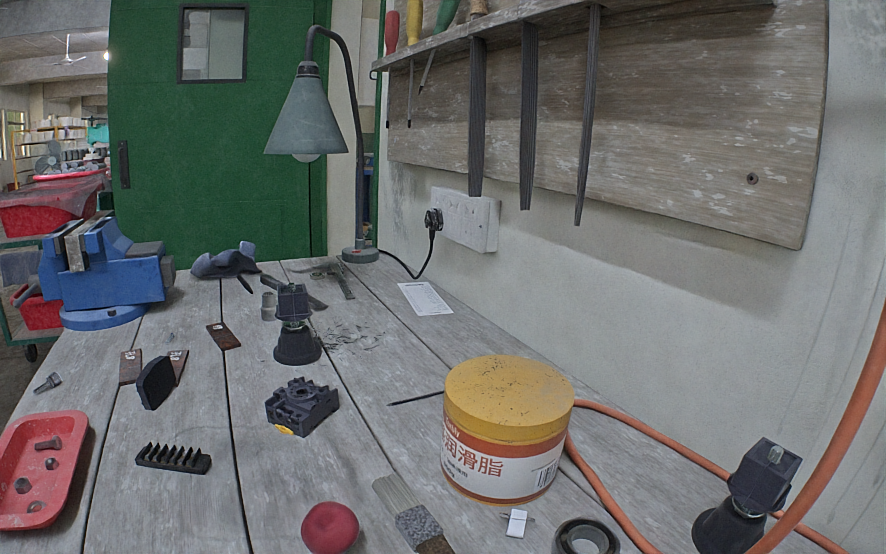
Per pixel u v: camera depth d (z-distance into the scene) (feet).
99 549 0.741
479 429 1.017
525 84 1.523
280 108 5.758
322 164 6.424
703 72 1.043
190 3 4.748
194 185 5.593
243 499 1.021
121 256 1.909
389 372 1.755
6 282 4.542
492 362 1.271
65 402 1.250
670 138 1.183
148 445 1.089
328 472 1.168
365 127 9.329
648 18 1.133
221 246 6.015
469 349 1.995
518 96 1.791
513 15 1.450
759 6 0.829
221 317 2.186
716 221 1.087
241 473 1.112
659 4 1.066
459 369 1.223
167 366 1.420
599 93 1.400
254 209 6.059
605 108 1.388
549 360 1.920
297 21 5.436
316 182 6.502
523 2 1.392
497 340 2.100
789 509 0.523
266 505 1.012
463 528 1.003
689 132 1.122
